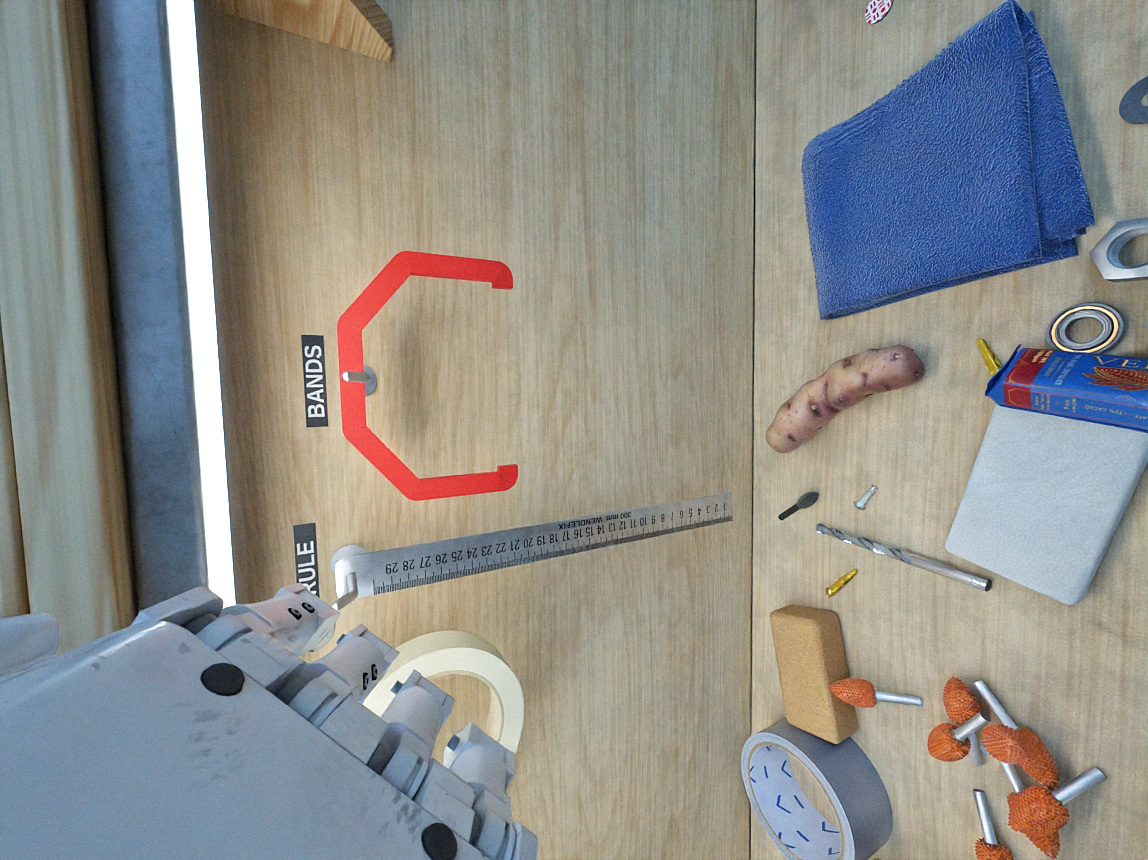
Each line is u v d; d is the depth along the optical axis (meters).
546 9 0.350
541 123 0.353
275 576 0.283
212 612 0.090
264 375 0.276
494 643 0.355
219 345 0.265
